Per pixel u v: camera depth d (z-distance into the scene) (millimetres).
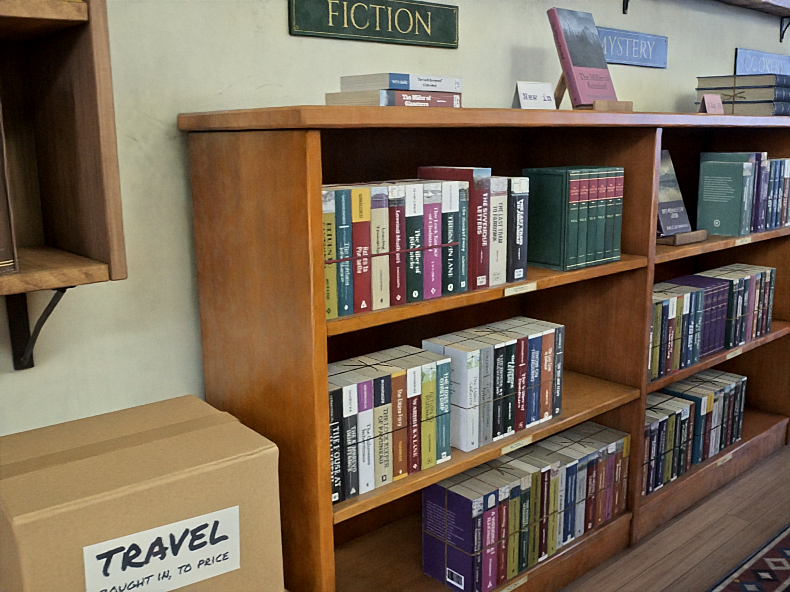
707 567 1644
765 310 2050
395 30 1511
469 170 1240
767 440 2181
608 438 1666
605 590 1571
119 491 912
